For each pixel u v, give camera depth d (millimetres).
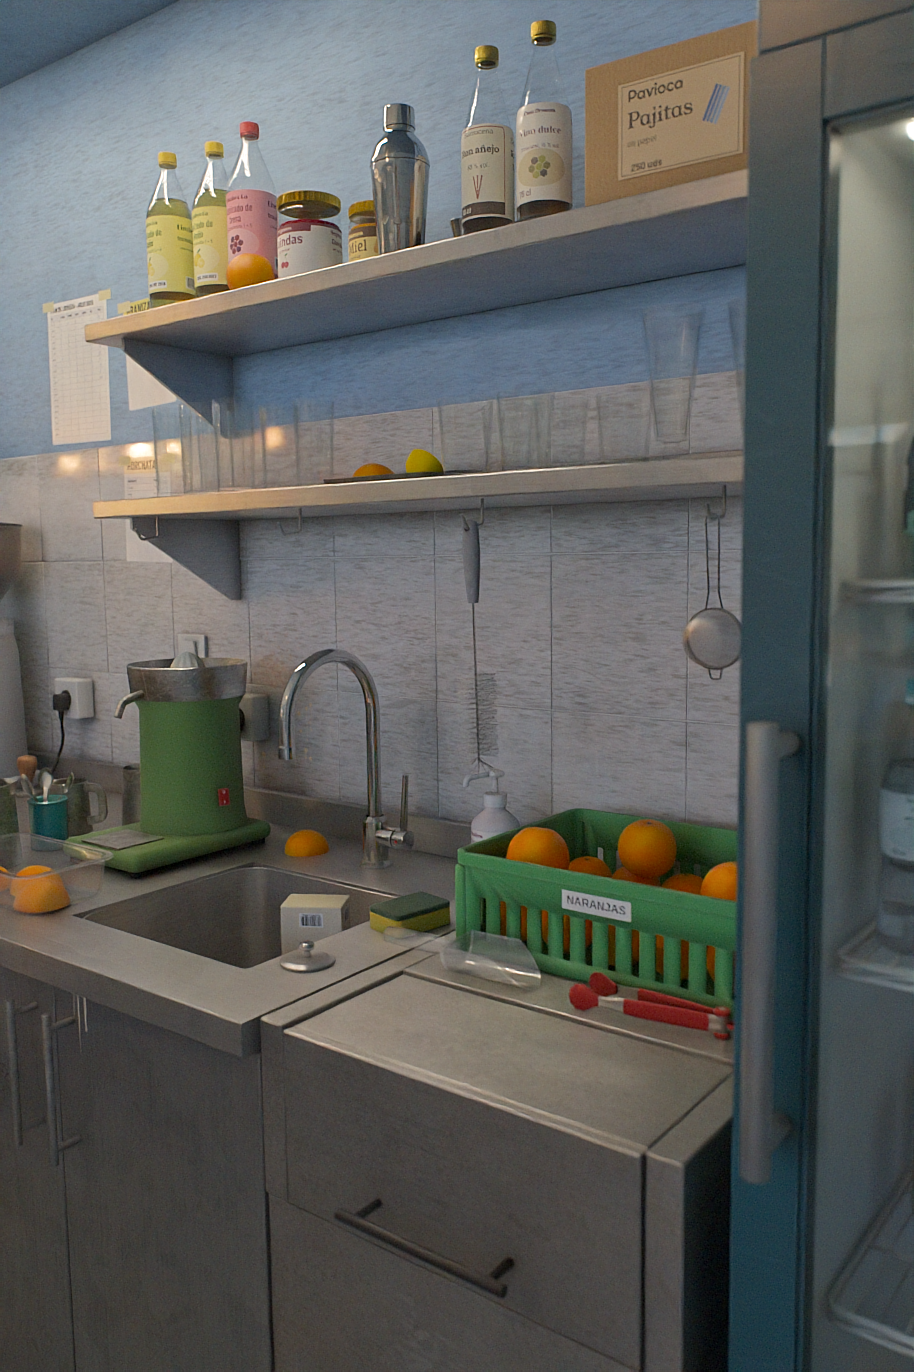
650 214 1252
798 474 806
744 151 1203
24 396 2493
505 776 1775
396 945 1419
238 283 1724
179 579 2219
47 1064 1398
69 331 2367
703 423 1514
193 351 1988
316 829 2020
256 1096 1220
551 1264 987
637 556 1595
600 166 1299
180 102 2090
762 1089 808
